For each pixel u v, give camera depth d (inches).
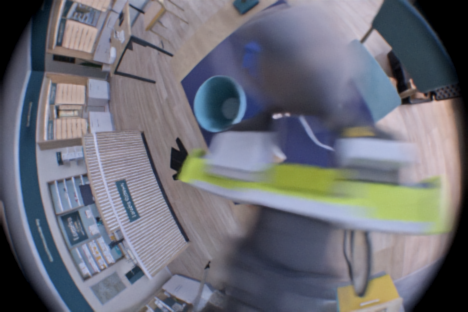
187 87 23.61
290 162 17.08
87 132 99.42
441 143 14.53
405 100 19.92
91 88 101.97
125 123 102.26
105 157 55.33
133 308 62.00
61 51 56.59
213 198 62.34
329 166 14.66
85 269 50.21
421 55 5.61
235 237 2.76
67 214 60.36
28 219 30.67
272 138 3.74
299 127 15.94
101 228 81.00
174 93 65.78
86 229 69.57
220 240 64.94
